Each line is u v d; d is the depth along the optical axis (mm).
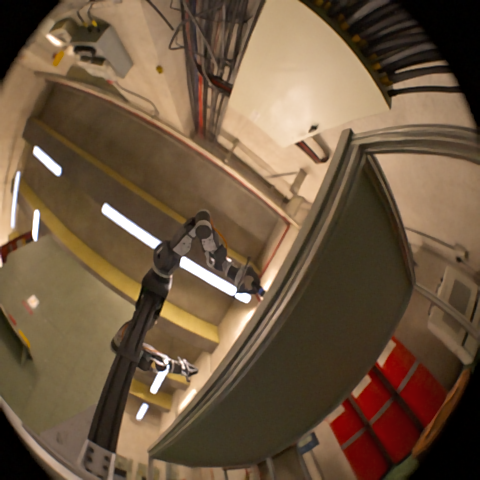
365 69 223
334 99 432
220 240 3882
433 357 366
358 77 269
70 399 552
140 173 3219
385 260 365
